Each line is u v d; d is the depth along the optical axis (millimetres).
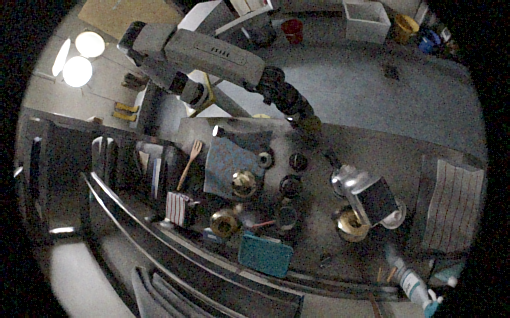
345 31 1246
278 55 1632
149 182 998
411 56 969
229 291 150
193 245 671
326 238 510
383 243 416
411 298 241
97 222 361
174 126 2203
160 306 143
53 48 629
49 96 826
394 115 1103
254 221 626
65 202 540
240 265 571
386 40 1094
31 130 380
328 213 518
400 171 419
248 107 1725
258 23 1342
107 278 283
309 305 380
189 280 175
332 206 515
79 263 268
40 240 195
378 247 422
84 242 372
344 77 1322
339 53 1343
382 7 830
